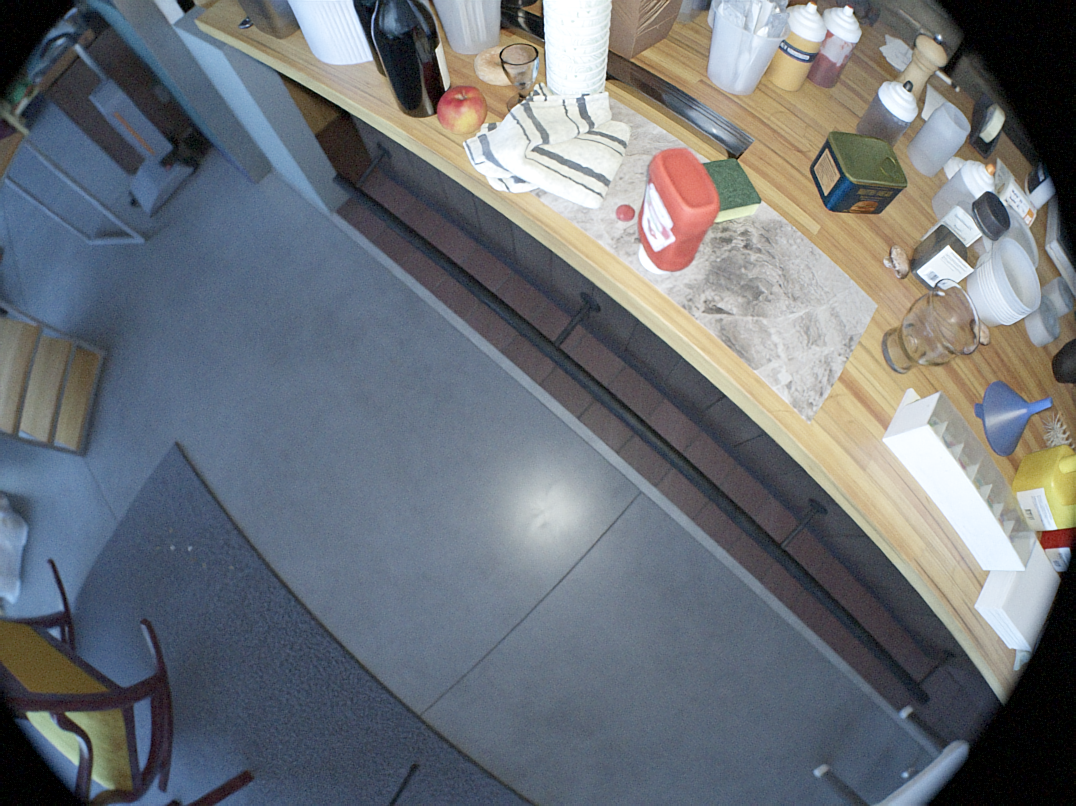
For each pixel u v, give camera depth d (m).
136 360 1.838
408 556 1.599
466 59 0.707
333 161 1.948
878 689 1.339
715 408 1.367
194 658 1.549
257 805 1.399
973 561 0.485
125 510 1.704
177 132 1.881
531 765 1.416
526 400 1.676
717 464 1.586
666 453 1.394
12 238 2.178
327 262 1.841
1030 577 0.405
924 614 1.122
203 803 1.151
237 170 1.997
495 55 0.676
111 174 2.128
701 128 0.625
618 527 1.571
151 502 1.689
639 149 0.644
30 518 1.736
